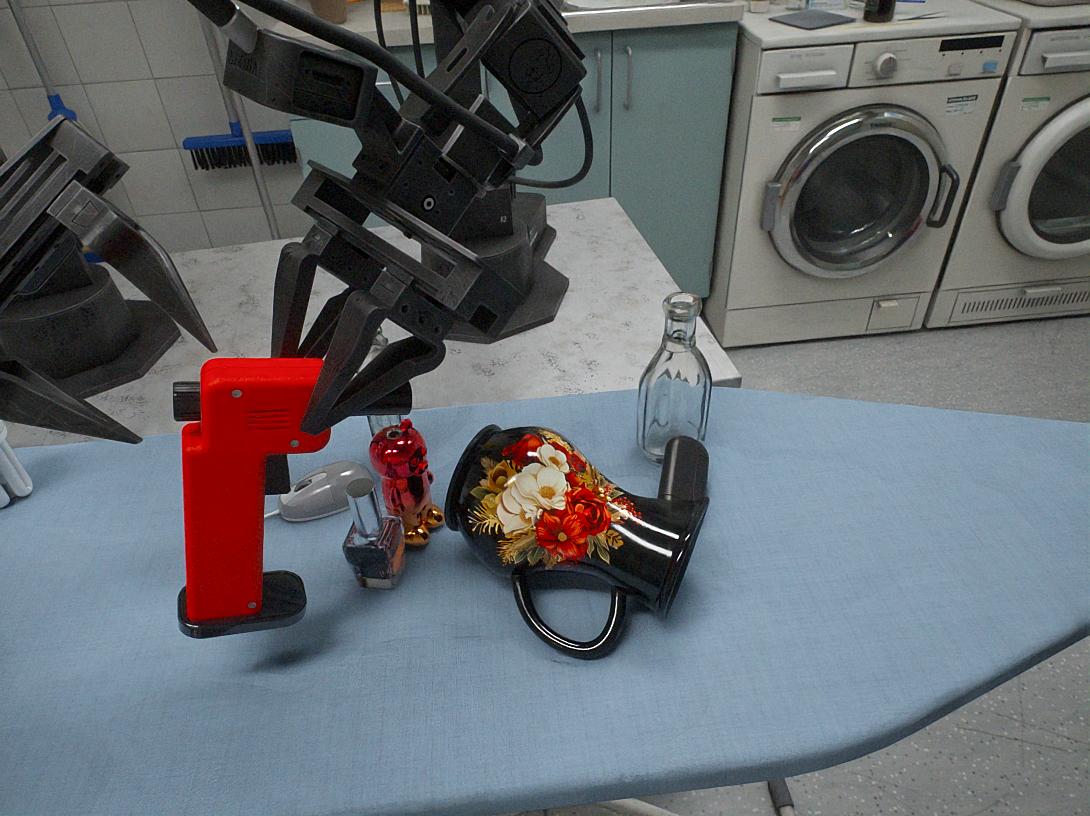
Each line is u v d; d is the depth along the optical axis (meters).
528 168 1.910
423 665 0.452
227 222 2.450
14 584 0.516
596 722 0.419
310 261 0.368
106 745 0.421
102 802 0.396
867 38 1.675
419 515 0.526
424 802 0.392
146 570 0.520
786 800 1.177
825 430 0.604
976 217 1.991
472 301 0.318
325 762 0.408
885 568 0.494
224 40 1.911
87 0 2.029
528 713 0.425
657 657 0.450
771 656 0.447
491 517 0.446
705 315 2.312
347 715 0.429
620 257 0.975
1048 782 1.206
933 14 1.753
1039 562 0.493
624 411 0.635
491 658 0.454
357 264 0.388
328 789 0.397
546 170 1.918
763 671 0.439
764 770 0.403
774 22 1.762
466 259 0.320
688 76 1.809
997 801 1.187
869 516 0.530
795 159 1.812
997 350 2.137
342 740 0.418
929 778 1.220
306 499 0.545
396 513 0.501
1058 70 1.765
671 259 2.114
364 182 0.344
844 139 1.772
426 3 1.742
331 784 0.399
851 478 0.561
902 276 2.084
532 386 0.764
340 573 0.511
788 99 1.747
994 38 1.704
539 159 0.376
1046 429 0.594
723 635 0.460
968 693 0.431
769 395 0.643
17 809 0.396
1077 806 1.176
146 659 0.464
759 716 0.418
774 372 2.103
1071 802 1.181
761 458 0.582
